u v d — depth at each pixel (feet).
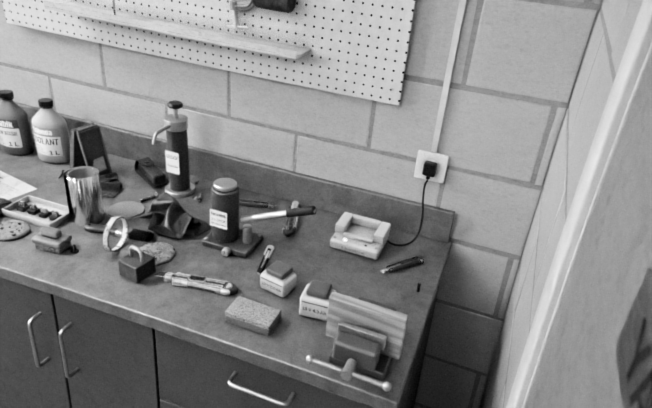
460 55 4.639
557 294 2.424
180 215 5.260
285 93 5.356
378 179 5.394
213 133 5.857
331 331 3.877
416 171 5.172
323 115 5.311
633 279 1.392
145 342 4.389
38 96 6.506
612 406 1.314
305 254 4.995
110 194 5.620
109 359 4.645
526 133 4.717
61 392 5.097
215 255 4.878
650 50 1.911
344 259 4.976
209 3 5.157
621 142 1.982
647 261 1.316
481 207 5.140
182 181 5.670
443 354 6.008
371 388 3.731
